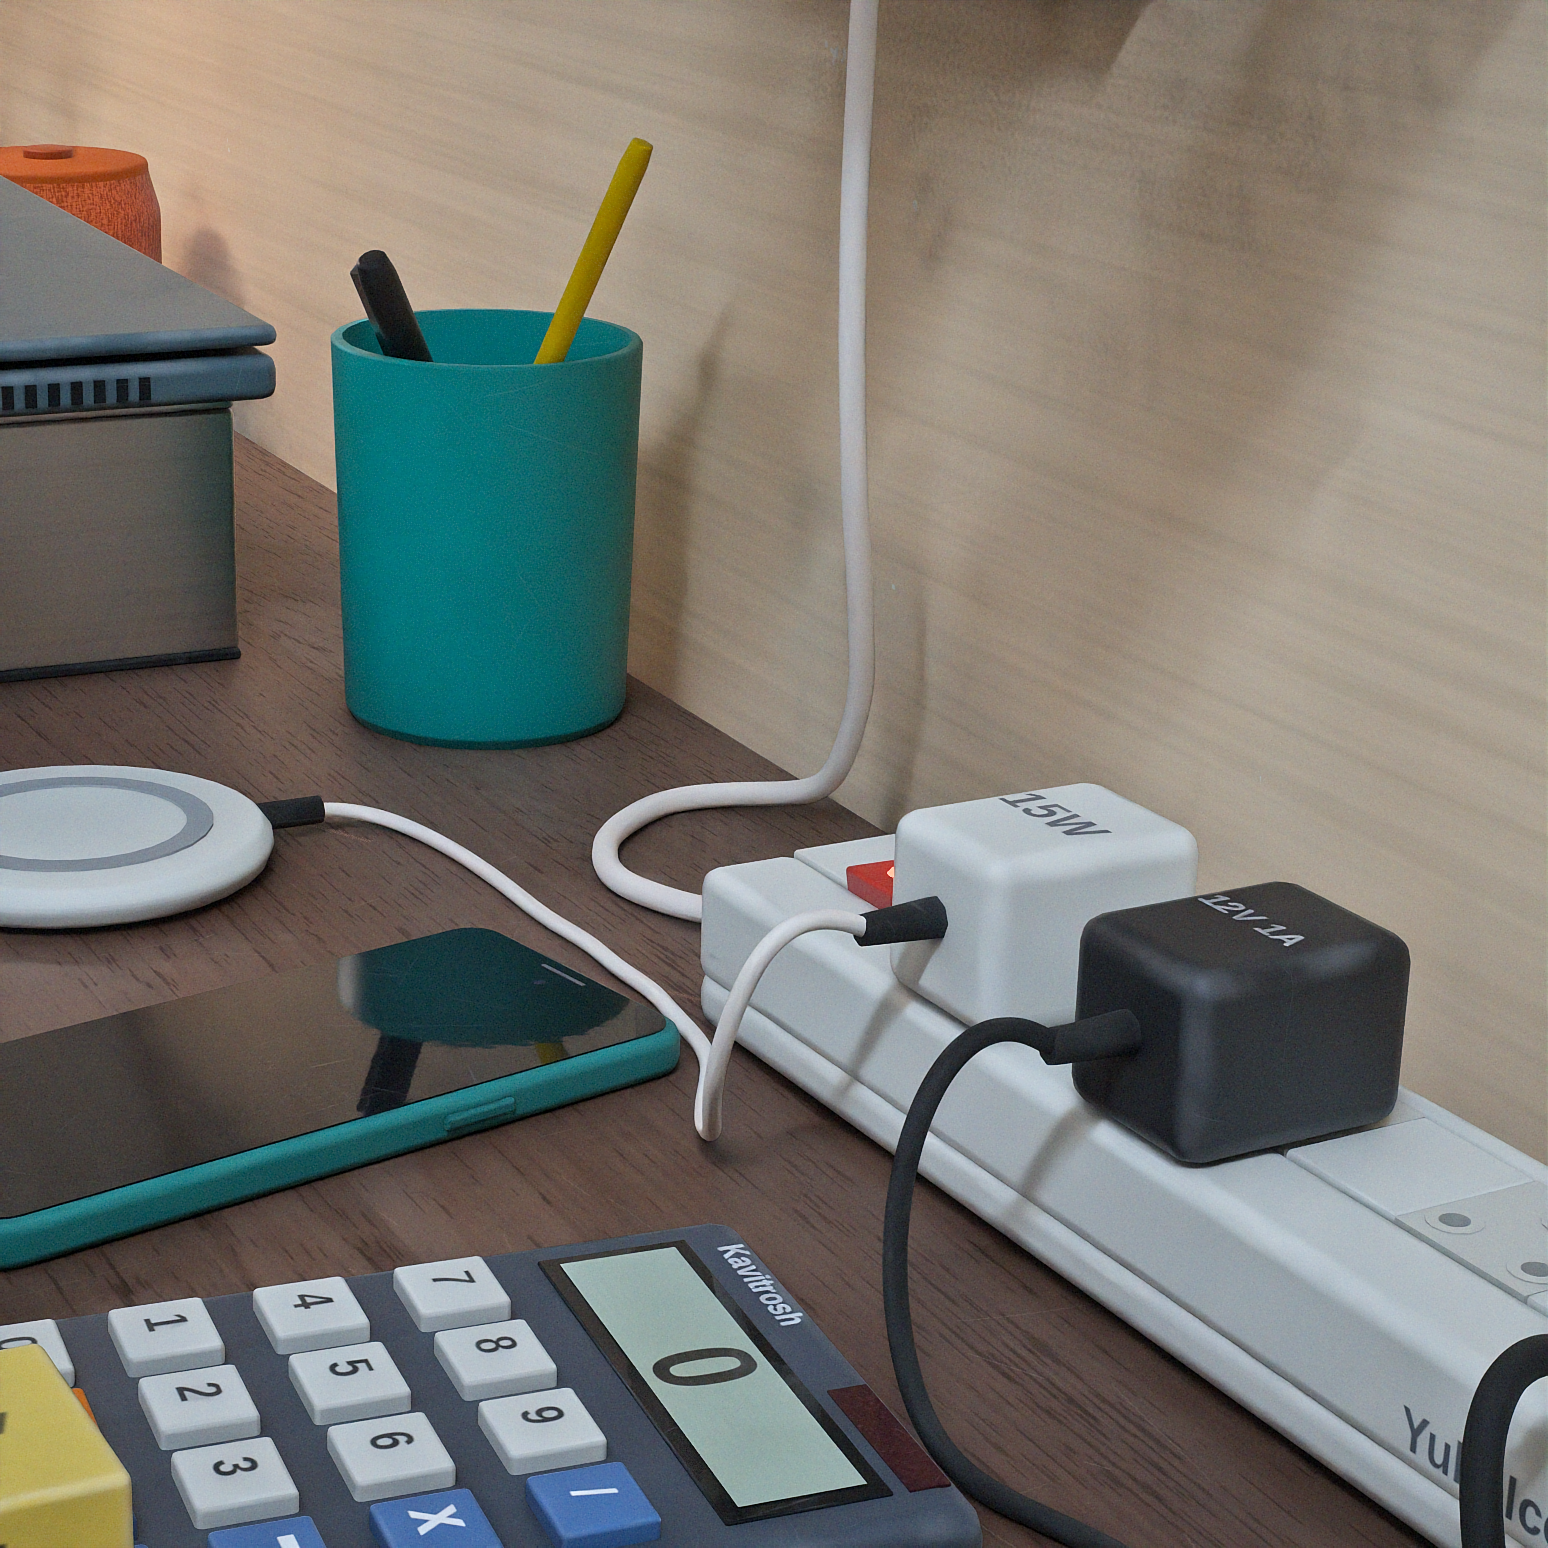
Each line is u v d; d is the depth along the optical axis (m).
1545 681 0.604
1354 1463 0.504
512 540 0.830
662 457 0.918
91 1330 0.518
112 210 1.188
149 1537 0.462
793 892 0.654
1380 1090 0.550
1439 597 0.628
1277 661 0.676
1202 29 0.673
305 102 1.131
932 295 0.779
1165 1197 0.539
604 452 0.837
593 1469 0.476
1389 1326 0.493
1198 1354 0.537
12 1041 0.638
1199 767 0.706
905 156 0.783
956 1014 0.589
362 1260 0.577
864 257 0.723
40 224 1.017
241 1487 0.469
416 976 0.677
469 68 1.004
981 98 0.750
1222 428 0.683
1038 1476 0.515
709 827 0.798
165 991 0.690
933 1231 0.595
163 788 0.777
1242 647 0.686
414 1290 0.527
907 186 0.784
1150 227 0.697
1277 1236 0.517
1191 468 0.695
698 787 0.808
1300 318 0.656
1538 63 0.586
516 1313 0.528
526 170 0.976
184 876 0.725
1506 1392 0.437
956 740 0.795
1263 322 0.666
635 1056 0.648
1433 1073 0.647
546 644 0.843
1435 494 0.625
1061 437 0.738
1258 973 0.531
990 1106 0.582
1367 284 0.636
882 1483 0.481
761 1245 0.587
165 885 0.722
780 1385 0.507
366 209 1.093
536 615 0.839
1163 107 0.688
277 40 1.148
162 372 0.865
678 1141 0.628
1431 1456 0.488
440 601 0.835
